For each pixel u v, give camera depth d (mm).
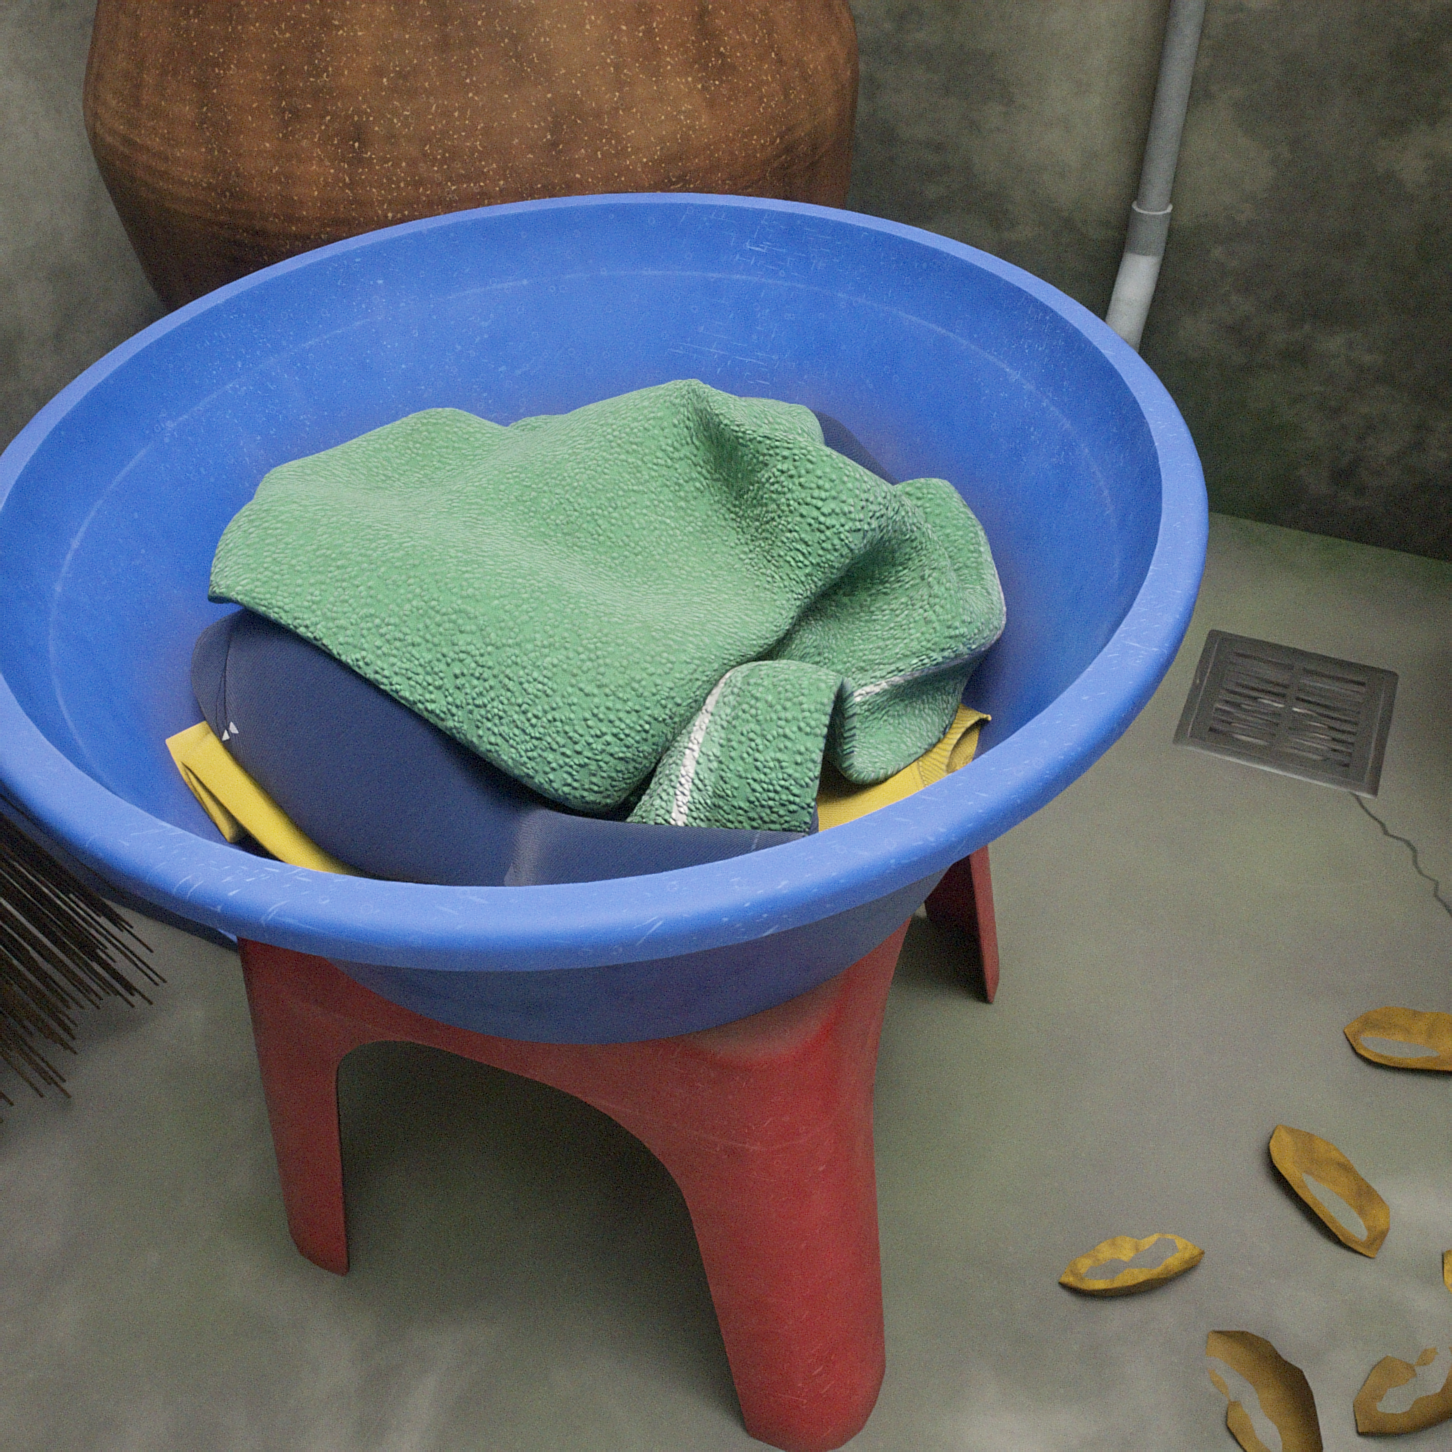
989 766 351
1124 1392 621
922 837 336
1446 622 981
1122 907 815
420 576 458
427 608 452
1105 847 848
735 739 442
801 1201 505
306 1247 675
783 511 481
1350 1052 739
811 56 722
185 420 542
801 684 440
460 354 614
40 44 831
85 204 890
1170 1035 751
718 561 501
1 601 428
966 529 534
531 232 603
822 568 482
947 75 953
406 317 599
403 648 450
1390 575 1020
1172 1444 605
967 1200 689
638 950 326
